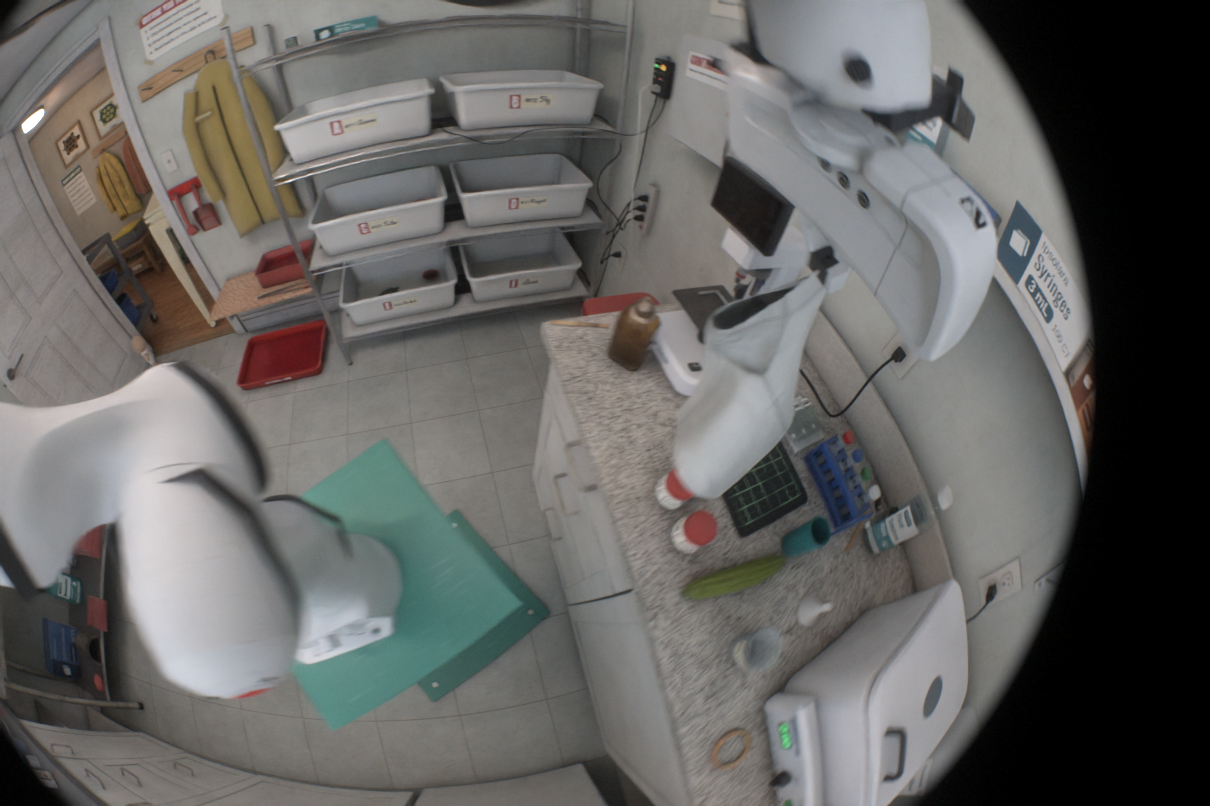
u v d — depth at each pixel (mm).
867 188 90
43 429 92
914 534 275
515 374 1772
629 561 450
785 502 460
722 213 424
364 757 787
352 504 527
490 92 991
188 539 136
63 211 1795
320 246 1444
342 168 1463
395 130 1045
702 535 407
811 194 134
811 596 355
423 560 476
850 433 411
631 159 1221
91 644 653
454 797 624
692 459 310
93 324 1381
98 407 135
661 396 599
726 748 250
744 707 285
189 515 146
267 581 158
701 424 315
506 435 1581
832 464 431
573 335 688
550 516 1143
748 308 261
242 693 116
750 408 263
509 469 1487
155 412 171
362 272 1867
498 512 1381
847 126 88
